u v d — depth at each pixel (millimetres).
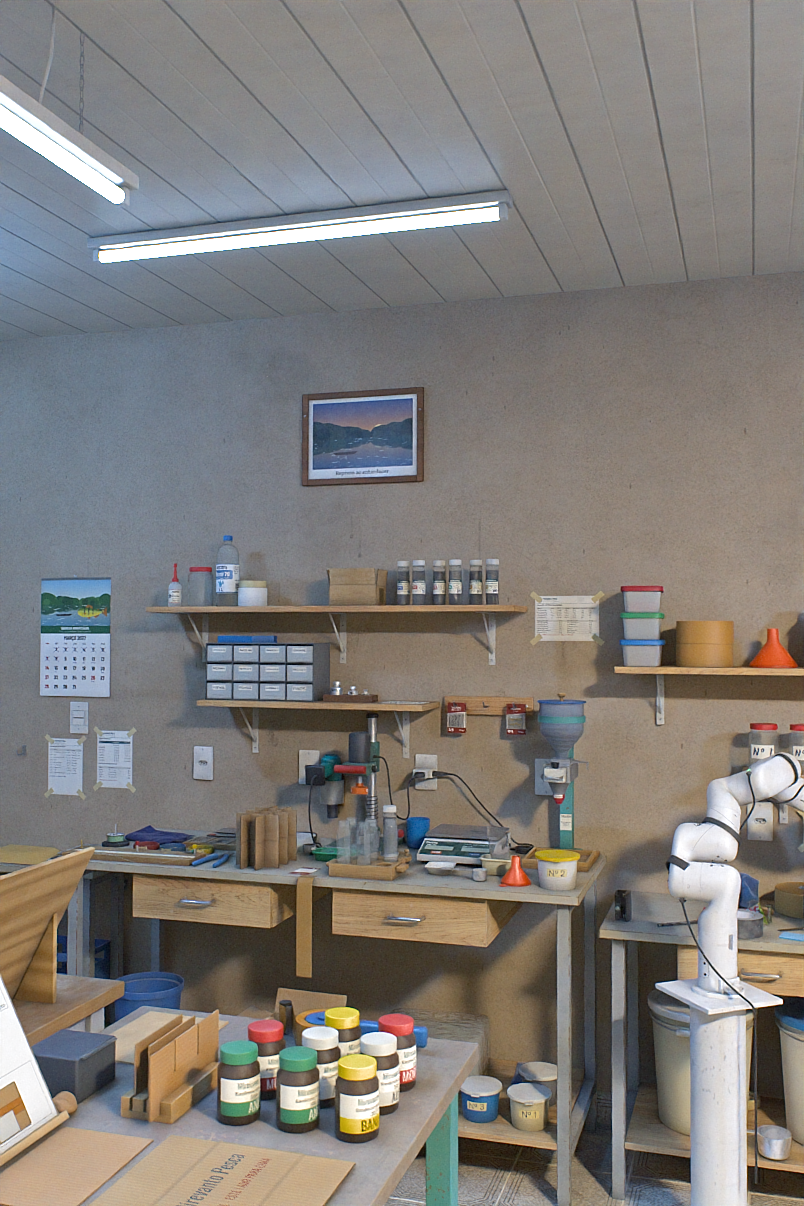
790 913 3318
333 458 4000
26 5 2057
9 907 2023
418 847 3765
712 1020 2785
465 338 3876
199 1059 1933
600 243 3309
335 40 2176
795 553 3541
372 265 3513
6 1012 1808
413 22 2112
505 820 3792
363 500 3971
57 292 3800
